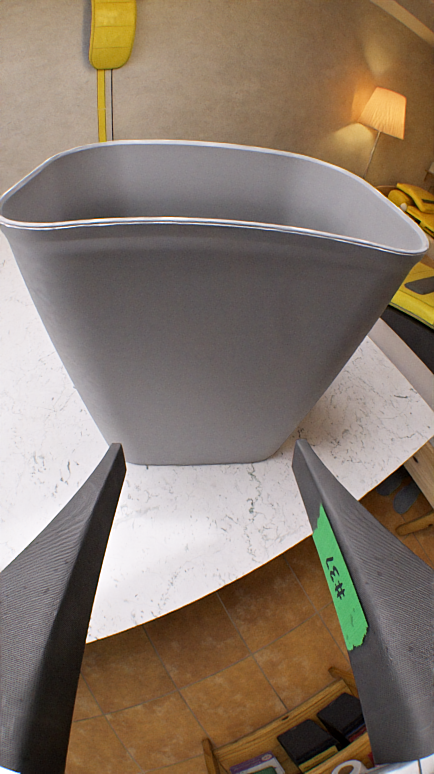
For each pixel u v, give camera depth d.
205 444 0.398
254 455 0.445
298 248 0.170
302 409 0.343
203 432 0.368
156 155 0.301
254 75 1.249
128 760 0.531
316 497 0.080
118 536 0.386
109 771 0.476
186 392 0.294
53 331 0.227
